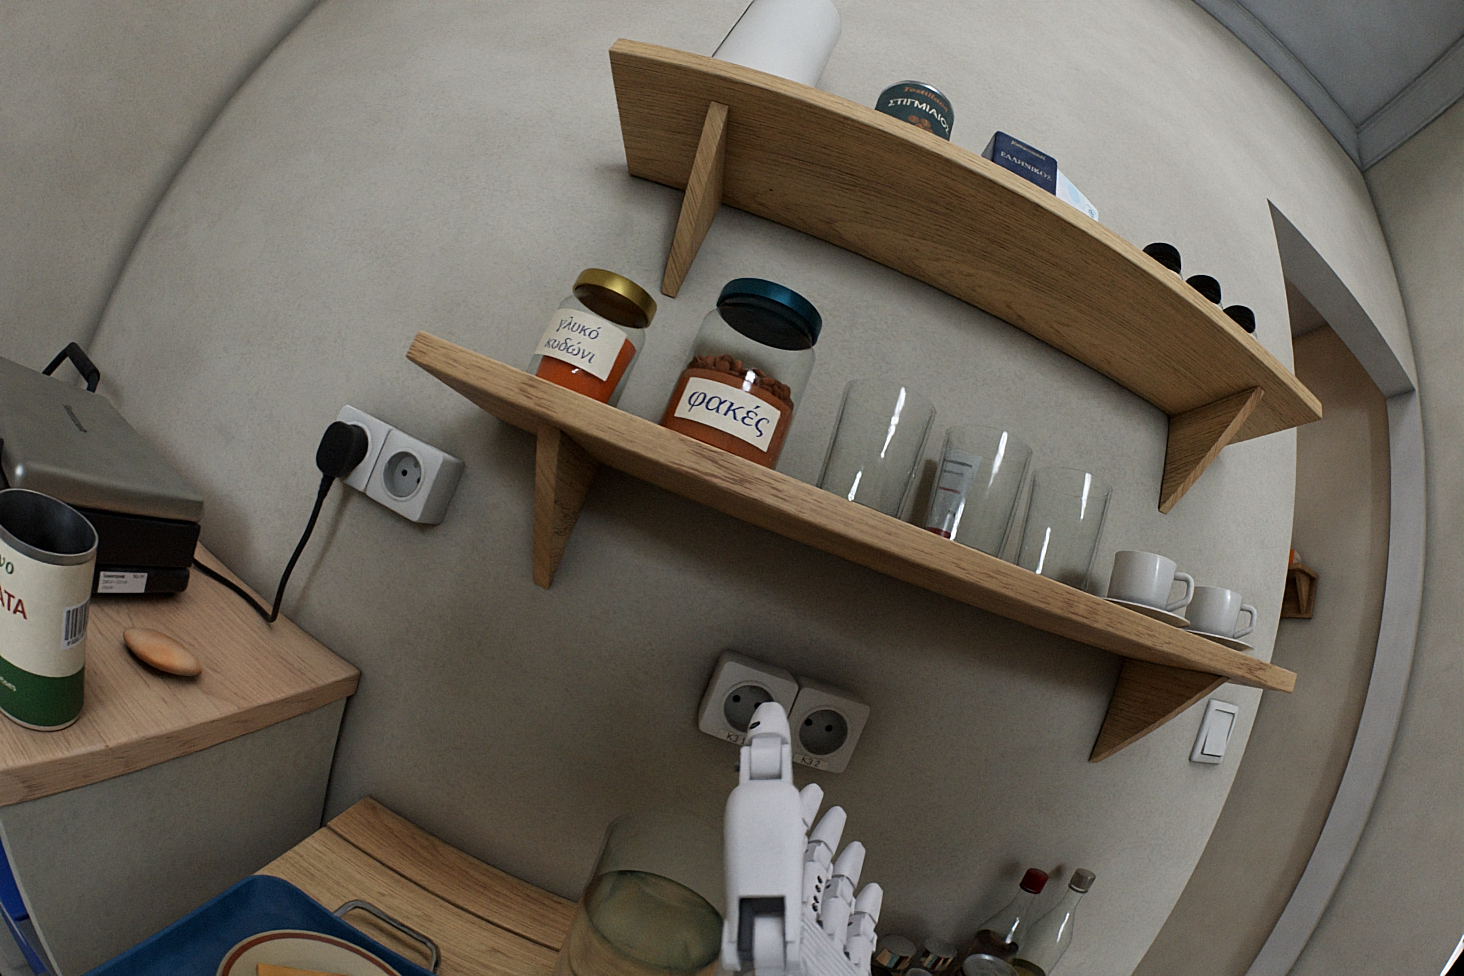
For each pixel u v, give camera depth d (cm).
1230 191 59.0
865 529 27.9
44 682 8.6
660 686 41.5
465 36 55.6
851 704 37.8
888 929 36.9
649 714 41.0
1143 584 33.9
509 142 51.5
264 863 25.1
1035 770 40.8
